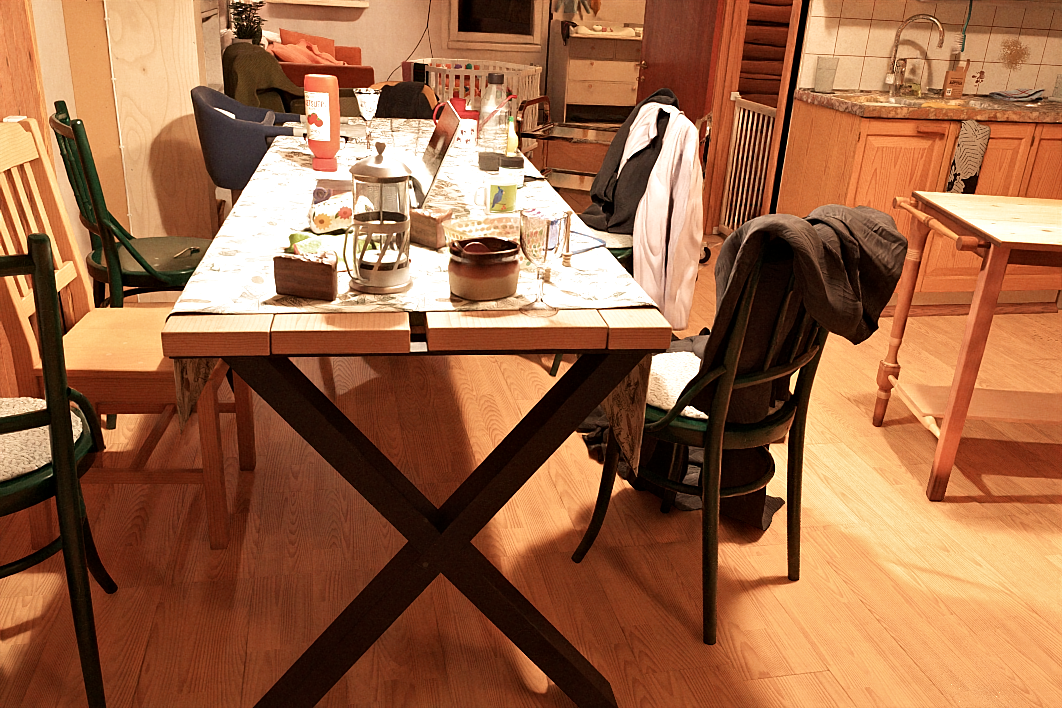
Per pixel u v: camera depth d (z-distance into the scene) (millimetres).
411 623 1888
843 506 2428
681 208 2857
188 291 1471
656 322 1477
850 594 2065
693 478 2446
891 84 4103
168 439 2569
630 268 3378
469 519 1511
